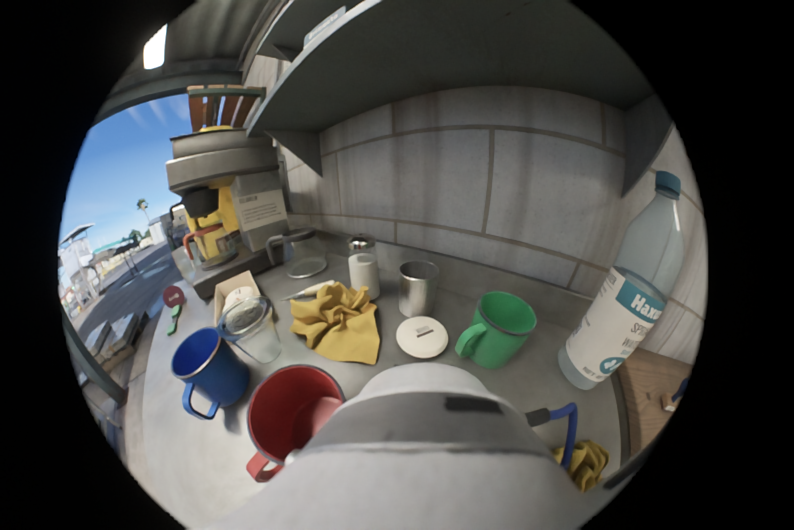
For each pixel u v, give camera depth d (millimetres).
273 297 345
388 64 132
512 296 198
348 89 194
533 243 224
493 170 220
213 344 155
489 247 281
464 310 294
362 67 137
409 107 244
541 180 176
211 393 101
